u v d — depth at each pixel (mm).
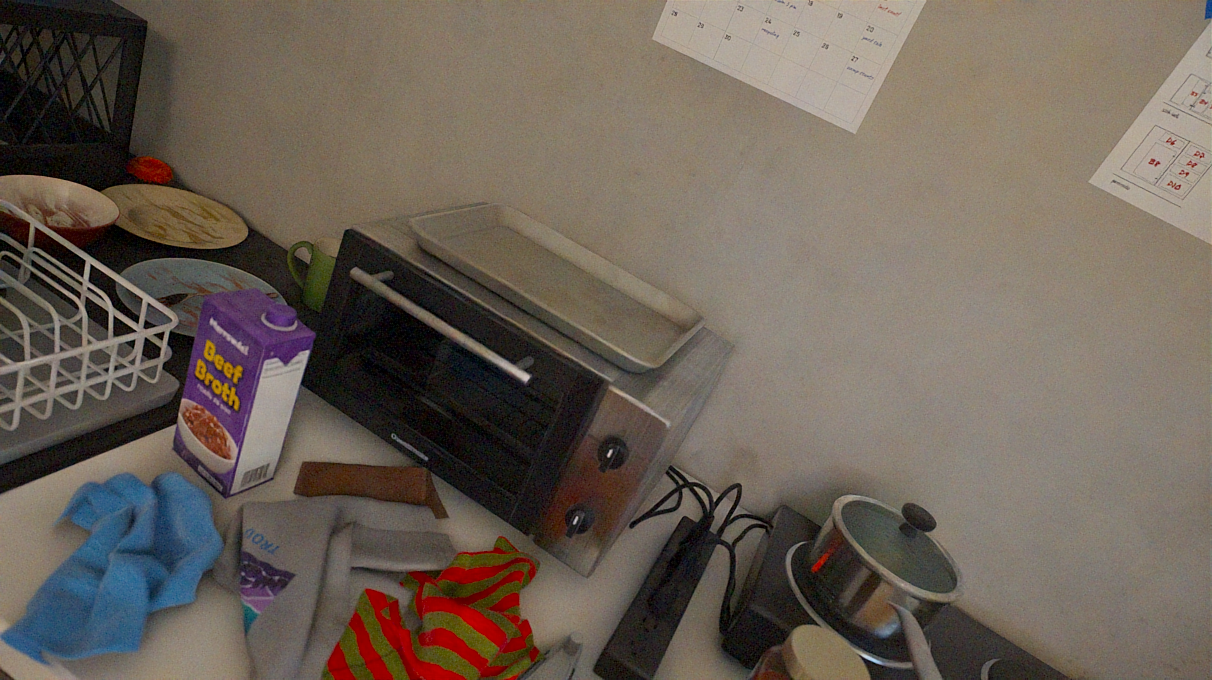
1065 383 951
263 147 1313
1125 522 966
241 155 1336
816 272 1027
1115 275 902
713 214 1058
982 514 1028
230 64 1294
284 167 1308
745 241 1052
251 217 1363
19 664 566
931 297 982
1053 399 960
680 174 1061
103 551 626
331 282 859
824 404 1069
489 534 862
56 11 1015
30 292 793
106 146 1177
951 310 978
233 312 699
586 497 810
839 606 843
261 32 1255
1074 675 1039
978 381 987
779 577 888
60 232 973
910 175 955
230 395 710
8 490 712
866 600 824
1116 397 934
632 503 830
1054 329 940
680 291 1105
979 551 1043
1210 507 928
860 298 1015
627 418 768
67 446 763
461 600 757
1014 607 1045
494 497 852
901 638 833
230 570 660
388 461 898
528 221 1045
